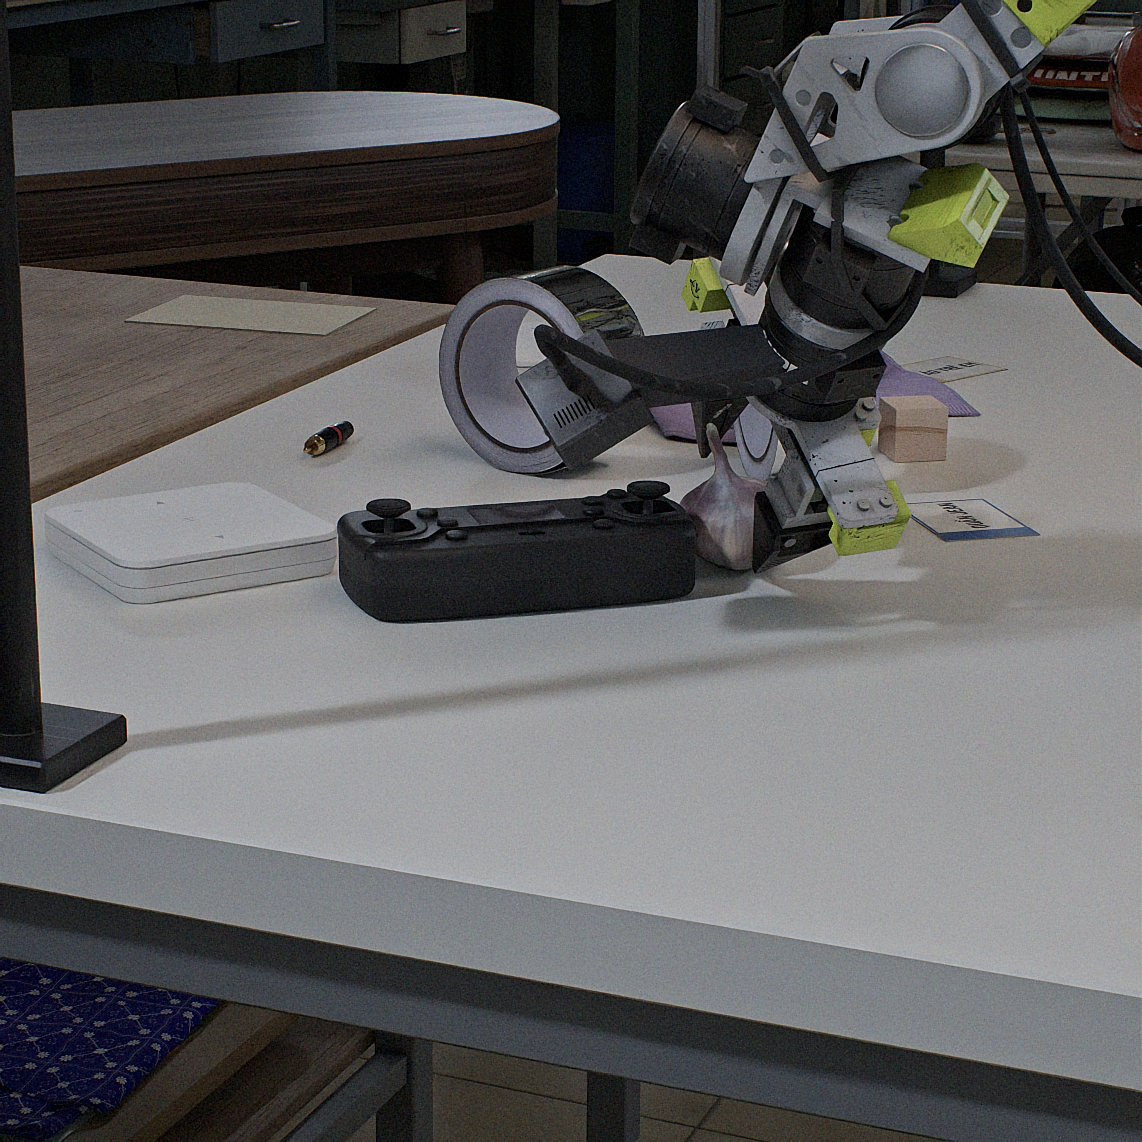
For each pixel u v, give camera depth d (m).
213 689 1.104
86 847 0.976
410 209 2.805
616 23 5.869
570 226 6.045
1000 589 1.248
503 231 6.846
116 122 2.921
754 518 1.221
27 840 0.986
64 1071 1.915
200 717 1.072
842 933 0.878
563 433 1.121
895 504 1.169
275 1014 2.027
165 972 0.990
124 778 1.007
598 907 0.902
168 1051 1.958
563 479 1.434
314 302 1.955
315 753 1.034
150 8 4.055
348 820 0.969
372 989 0.958
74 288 2.000
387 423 1.552
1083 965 0.856
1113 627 1.194
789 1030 0.899
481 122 2.946
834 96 1.088
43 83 4.887
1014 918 0.891
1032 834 0.961
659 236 1.151
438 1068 2.451
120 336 1.834
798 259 1.133
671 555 1.217
